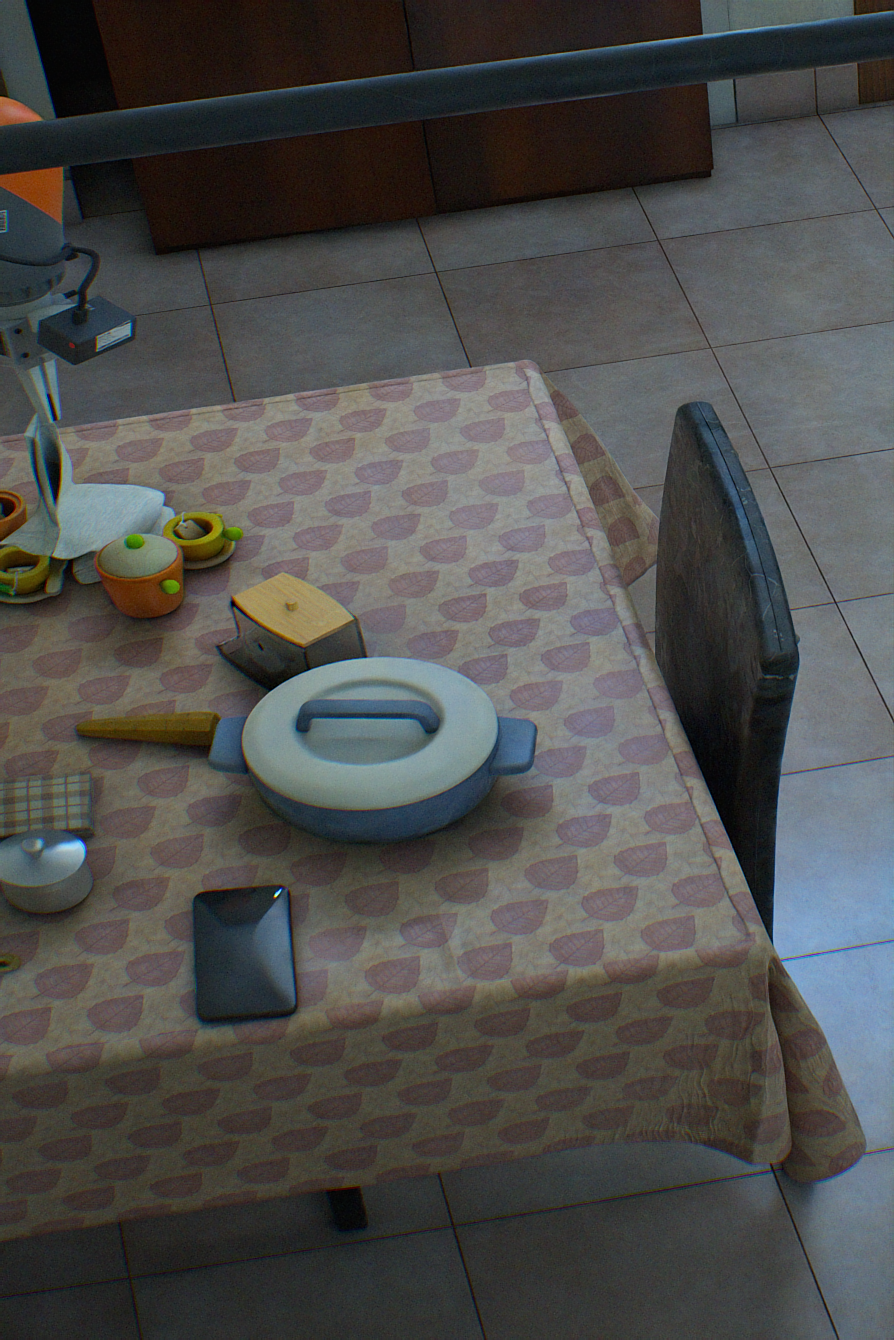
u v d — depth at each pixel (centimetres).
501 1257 290.1
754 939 235.2
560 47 431.9
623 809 248.2
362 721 247.7
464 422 294.4
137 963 235.5
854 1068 309.3
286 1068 232.4
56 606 273.3
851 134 465.6
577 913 238.4
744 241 441.7
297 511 283.8
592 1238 291.7
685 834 245.5
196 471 289.6
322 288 436.3
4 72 435.2
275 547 279.4
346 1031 230.5
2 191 251.4
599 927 237.0
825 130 466.9
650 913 238.1
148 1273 289.6
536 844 245.2
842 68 466.4
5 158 95.3
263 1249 291.9
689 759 253.2
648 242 442.6
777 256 438.0
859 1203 294.1
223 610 272.0
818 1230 291.4
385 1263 289.9
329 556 277.9
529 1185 297.8
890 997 317.5
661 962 233.6
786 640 241.4
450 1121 242.1
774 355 417.4
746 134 466.9
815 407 406.9
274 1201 297.1
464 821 247.8
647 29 432.9
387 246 444.8
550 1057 238.2
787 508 388.9
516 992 231.9
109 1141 234.9
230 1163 240.6
